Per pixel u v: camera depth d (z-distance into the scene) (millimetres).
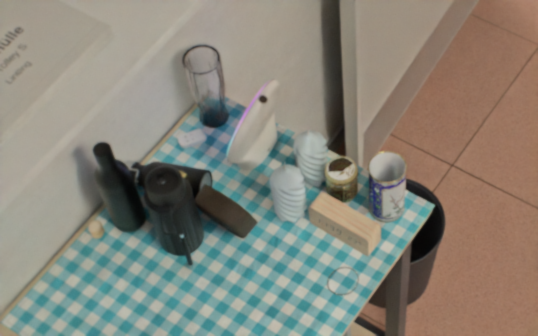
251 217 2038
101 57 1489
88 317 2020
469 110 3325
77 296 2045
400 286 2389
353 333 2716
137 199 2048
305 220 2131
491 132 3277
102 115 2017
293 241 2105
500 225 3094
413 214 2135
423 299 2966
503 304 2954
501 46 3466
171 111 2245
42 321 2017
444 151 3241
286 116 2803
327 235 2111
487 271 3011
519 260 3029
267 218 2135
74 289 2054
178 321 2013
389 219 2115
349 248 2094
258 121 2083
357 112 2865
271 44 2511
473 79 3392
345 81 2771
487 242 3063
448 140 3263
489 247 3054
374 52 2773
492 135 3271
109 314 2023
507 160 3219
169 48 2113
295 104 2816
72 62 1454
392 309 2520
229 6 2244
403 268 2325
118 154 2140
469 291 2978
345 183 2072
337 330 1998
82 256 2093
